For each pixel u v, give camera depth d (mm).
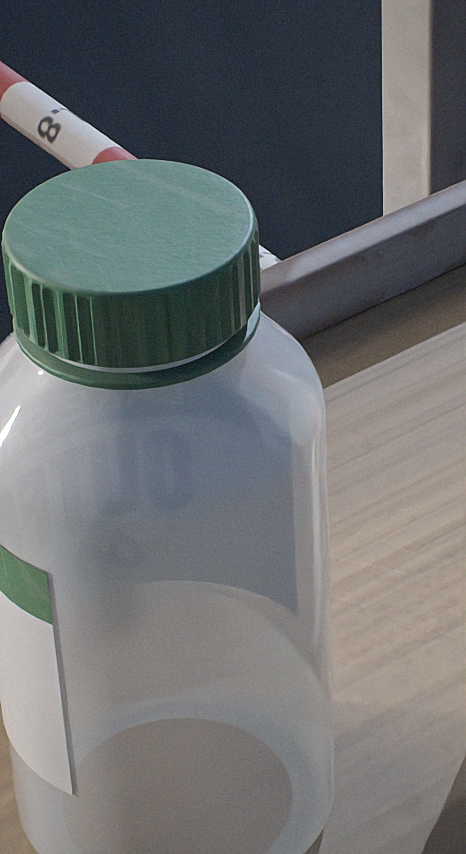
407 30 1218
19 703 512
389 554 624
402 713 578
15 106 1466
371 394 678
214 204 469
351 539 629
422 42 1212
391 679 588
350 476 650
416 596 611
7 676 512
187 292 450
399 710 579
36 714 507
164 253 456
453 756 567
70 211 469
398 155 1269
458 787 559
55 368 463
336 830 550
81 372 461
